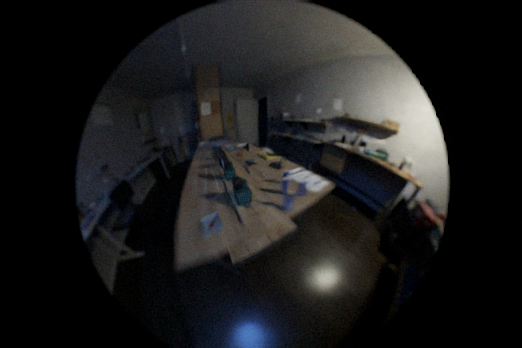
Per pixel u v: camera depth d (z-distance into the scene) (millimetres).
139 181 1259
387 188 837
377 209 1023
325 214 1150
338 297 361
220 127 2034
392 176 736
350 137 1212
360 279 410
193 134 2832
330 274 554
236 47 717
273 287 542
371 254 558
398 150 569
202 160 752
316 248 797
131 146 1004
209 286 505
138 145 1251
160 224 927
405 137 416
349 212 1120
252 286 550
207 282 530
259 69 1542
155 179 1955
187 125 2546
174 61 561
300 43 574
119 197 368
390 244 446
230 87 2563
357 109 901
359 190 1279
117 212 539
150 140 1693
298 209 315
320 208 1246
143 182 1401
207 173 543
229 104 2986
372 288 281
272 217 292
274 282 577
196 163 702
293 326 254
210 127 1911
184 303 317
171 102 1862
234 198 347
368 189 1154
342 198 1382
